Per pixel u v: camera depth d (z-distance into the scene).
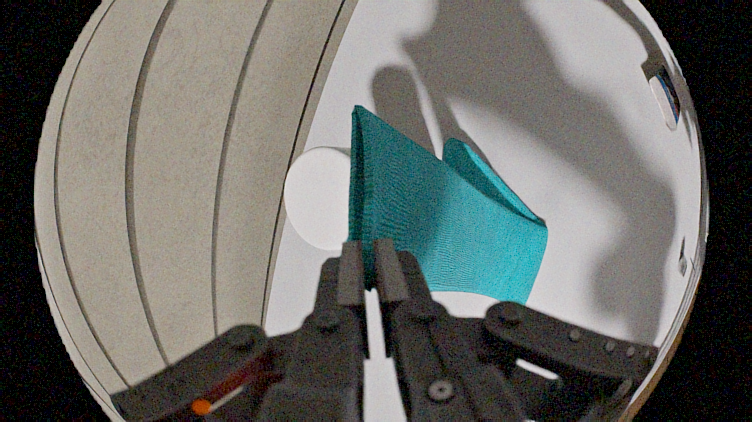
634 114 0.171
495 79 0.253
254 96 0.347
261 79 0.342
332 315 0.052
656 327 0.143
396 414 0.387
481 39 0.249
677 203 0.133
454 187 0.186
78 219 0.143
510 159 0.261
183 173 0.292
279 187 0.484
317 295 0.069
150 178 0.248
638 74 0.147
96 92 0.120
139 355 0.263
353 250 0.084
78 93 0.082
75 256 0.137
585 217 0.228
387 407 0.393
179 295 0.348
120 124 0.177
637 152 0.179
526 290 0.247
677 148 0.118
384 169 0.117
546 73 0.223
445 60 0.274
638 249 0.189
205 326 0.424
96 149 0.154
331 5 0.366
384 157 0.120
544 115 0.235
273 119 0.400
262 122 0.383
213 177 0.340
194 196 0.322
